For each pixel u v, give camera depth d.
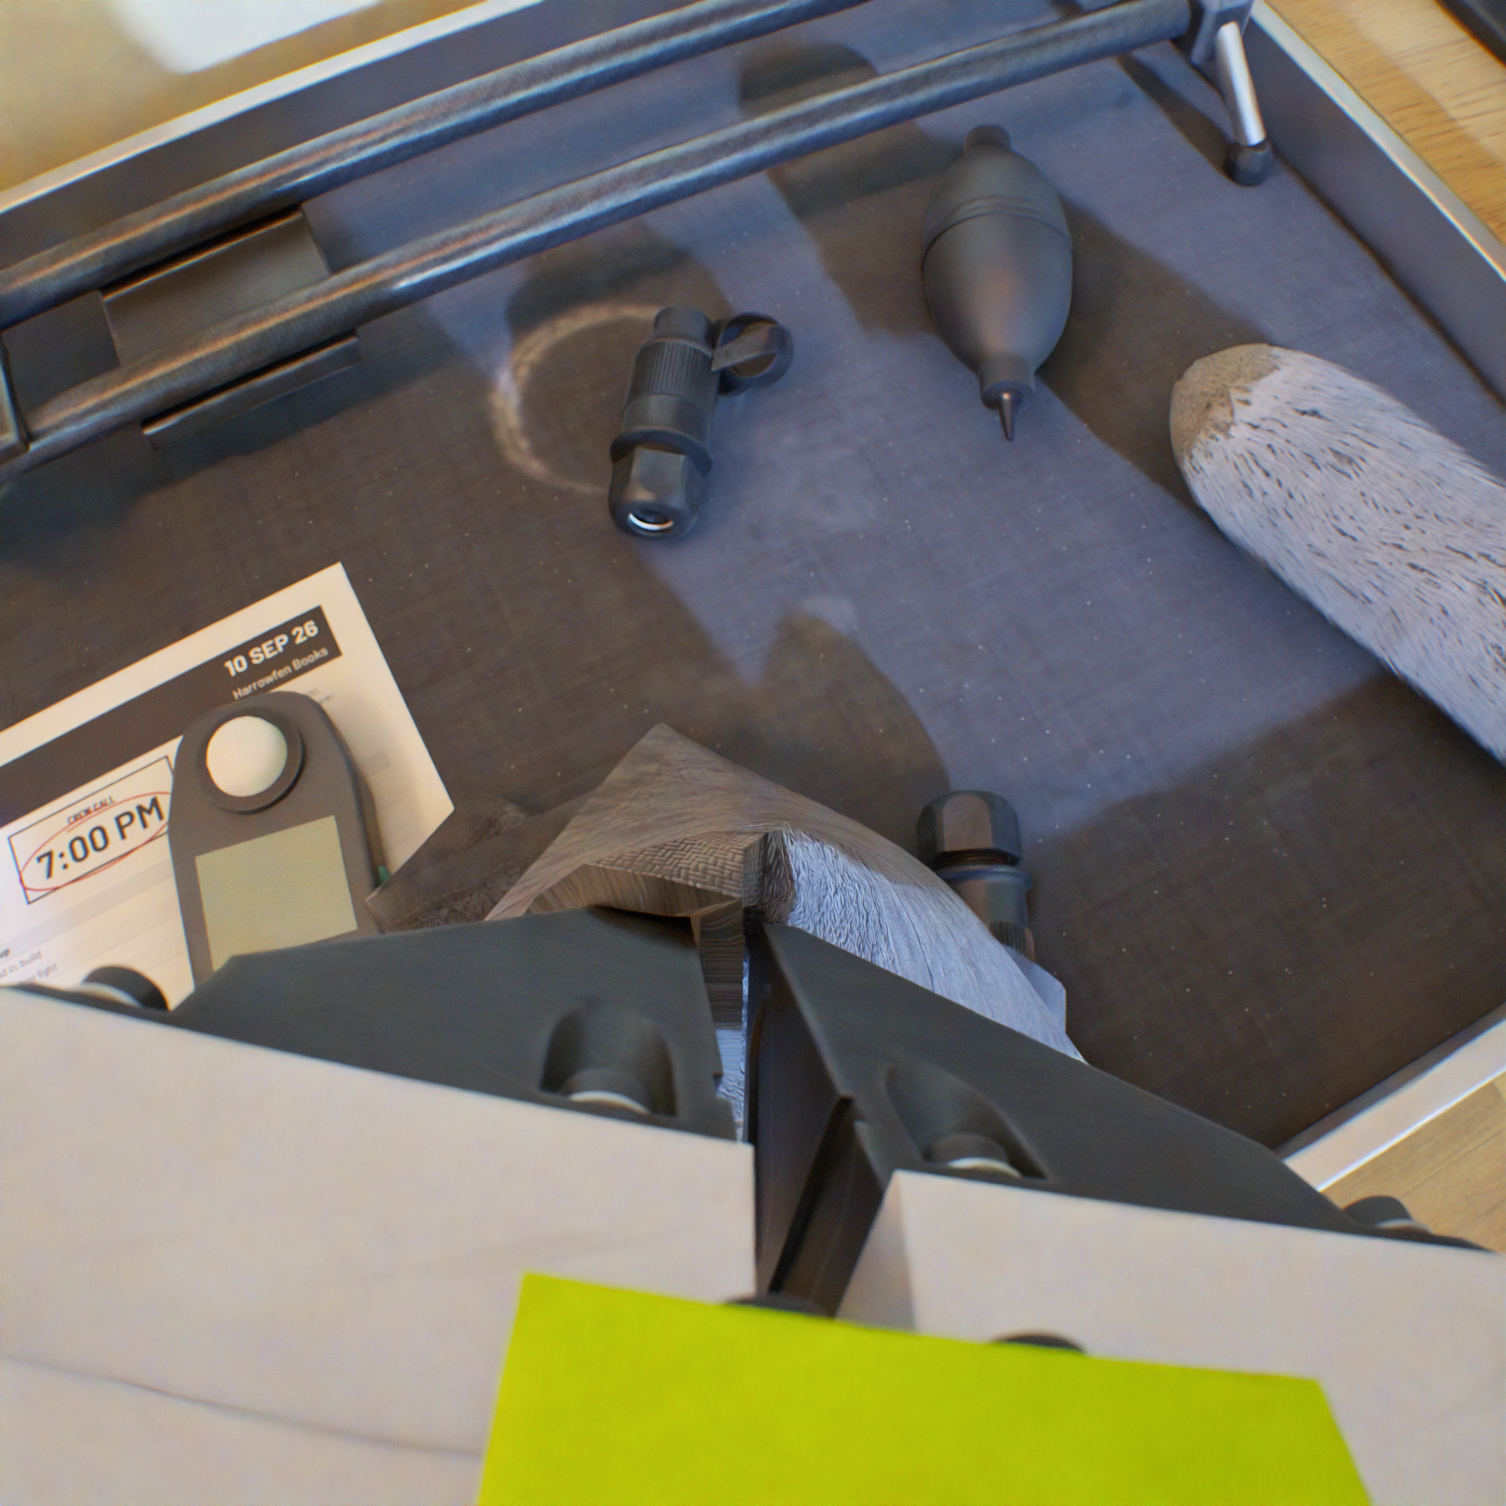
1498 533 0.361
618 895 0.117
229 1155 0.055
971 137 0.465
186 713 0.418
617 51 0.450
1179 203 0.496
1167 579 0.430
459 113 0.442
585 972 0.095
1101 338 0.469
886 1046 0.093
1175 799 0.401
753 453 0.451
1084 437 0.452
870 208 0.495
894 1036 0.096
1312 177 0.498
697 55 0.466
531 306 0.479
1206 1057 0.371
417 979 0.084
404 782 0.407
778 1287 0.088
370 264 0.410
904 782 0.405
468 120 0.444
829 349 0.468
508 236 0.417
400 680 0.421
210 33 0.493
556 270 0.486
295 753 0.385
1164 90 0.522
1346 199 0.486
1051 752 0.408
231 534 0.444
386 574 0.436
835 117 0.435
